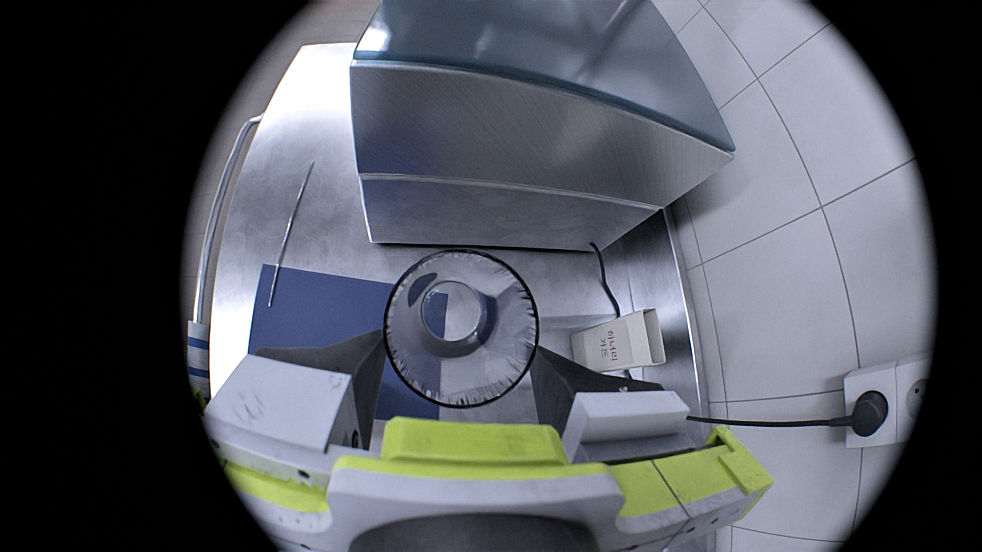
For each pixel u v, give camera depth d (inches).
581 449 3.46
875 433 7.13
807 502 10.25
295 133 14.85
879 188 8.23
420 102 7.60
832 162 10.16
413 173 10.70
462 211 14.05
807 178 11.49
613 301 21.48
